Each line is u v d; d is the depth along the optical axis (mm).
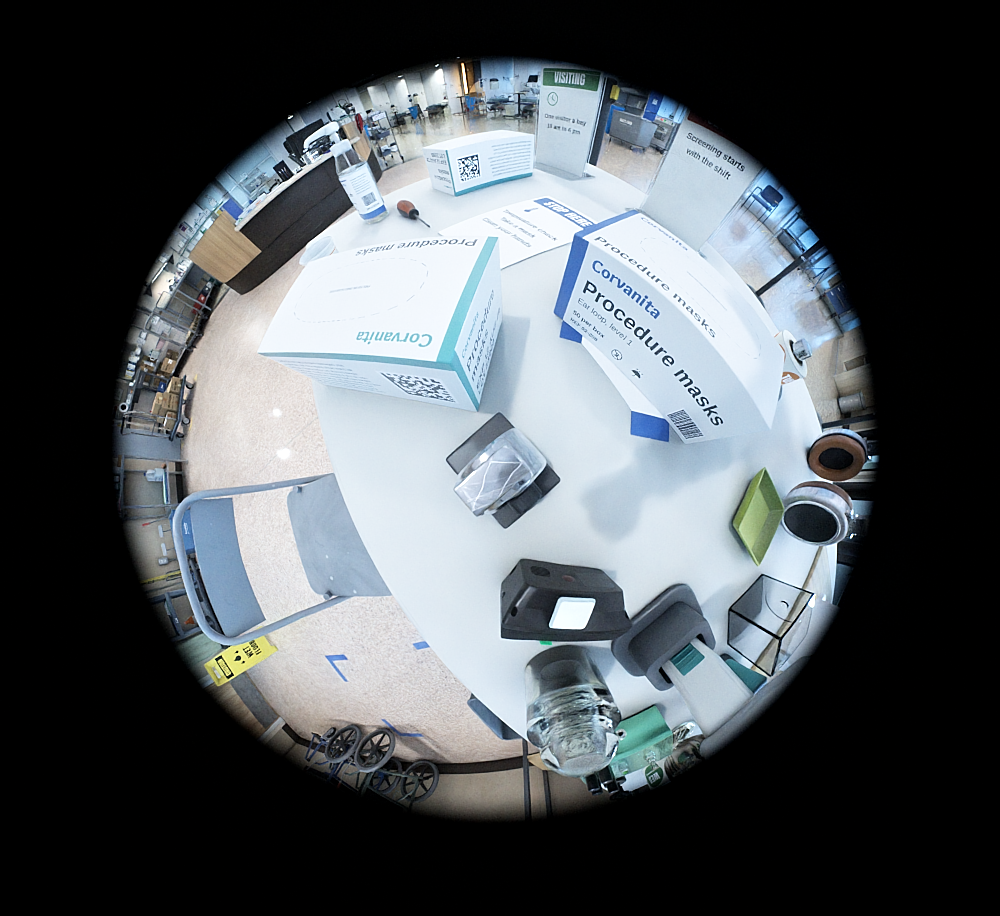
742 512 123
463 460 157
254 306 1307
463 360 100
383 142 2499
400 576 153
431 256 95
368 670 759
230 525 282
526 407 166
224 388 1165
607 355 164
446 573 151
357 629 809
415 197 236
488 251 92
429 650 779
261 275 1294
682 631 93
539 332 175
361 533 160
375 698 715
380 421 172
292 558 888
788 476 131
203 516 214
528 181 226
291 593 854
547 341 173
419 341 86
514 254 189
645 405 159
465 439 165
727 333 77
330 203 1197
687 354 97
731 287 82
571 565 146
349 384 157
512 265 189
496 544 153
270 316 1215
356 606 832
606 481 154
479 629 142
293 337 95
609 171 1314
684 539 140
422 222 202
